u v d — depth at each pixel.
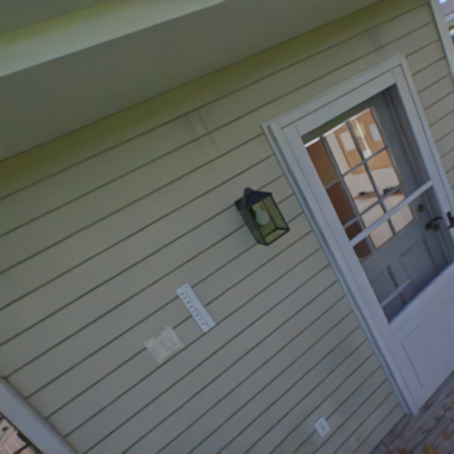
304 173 1.222
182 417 1.131
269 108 1.200
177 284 1.094
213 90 1.106
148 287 1.054
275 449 1.306
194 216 1.105
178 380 1.116
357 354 1.464
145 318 1.056
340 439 1.453
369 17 1.374
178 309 1.101
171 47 0.784
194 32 0.775
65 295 0.955
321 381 1.385
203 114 1.096
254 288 1.220
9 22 0.540
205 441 1.174
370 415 1.524
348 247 1.346
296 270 1.295
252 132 1.177
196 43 0.836
